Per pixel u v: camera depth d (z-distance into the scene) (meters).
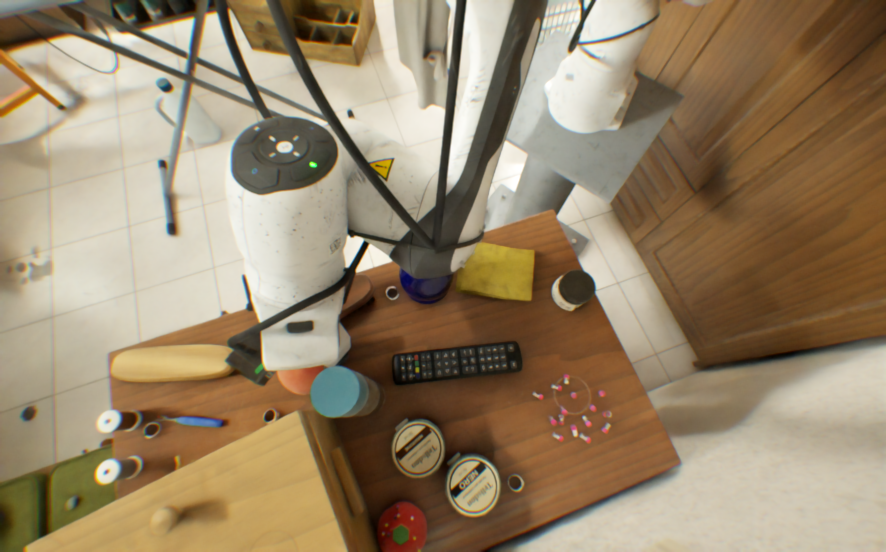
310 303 0.319
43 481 0.881
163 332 1.442
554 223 0.669
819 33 0.750
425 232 0.293
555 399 0.570
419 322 0.606
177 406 0.558
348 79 1.869
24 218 1.590
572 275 0.586
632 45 0.638
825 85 0.763
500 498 0.526
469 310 0.614
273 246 0.272
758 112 0.901
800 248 0.910
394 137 1.758
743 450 0.541
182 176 1.671
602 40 0.640
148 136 1.738
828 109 0.771
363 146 0.318
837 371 0.750
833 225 0.829
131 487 0.523
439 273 0.341
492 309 0.615
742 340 1.156
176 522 0.376
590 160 0.791
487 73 0.270
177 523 0.377
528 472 0.537
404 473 0.511
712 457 0.559
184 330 0.596
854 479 0.370
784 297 0.987
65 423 1.330
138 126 1.755
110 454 0.887
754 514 0.376
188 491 0.404
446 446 0.546
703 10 0.948
